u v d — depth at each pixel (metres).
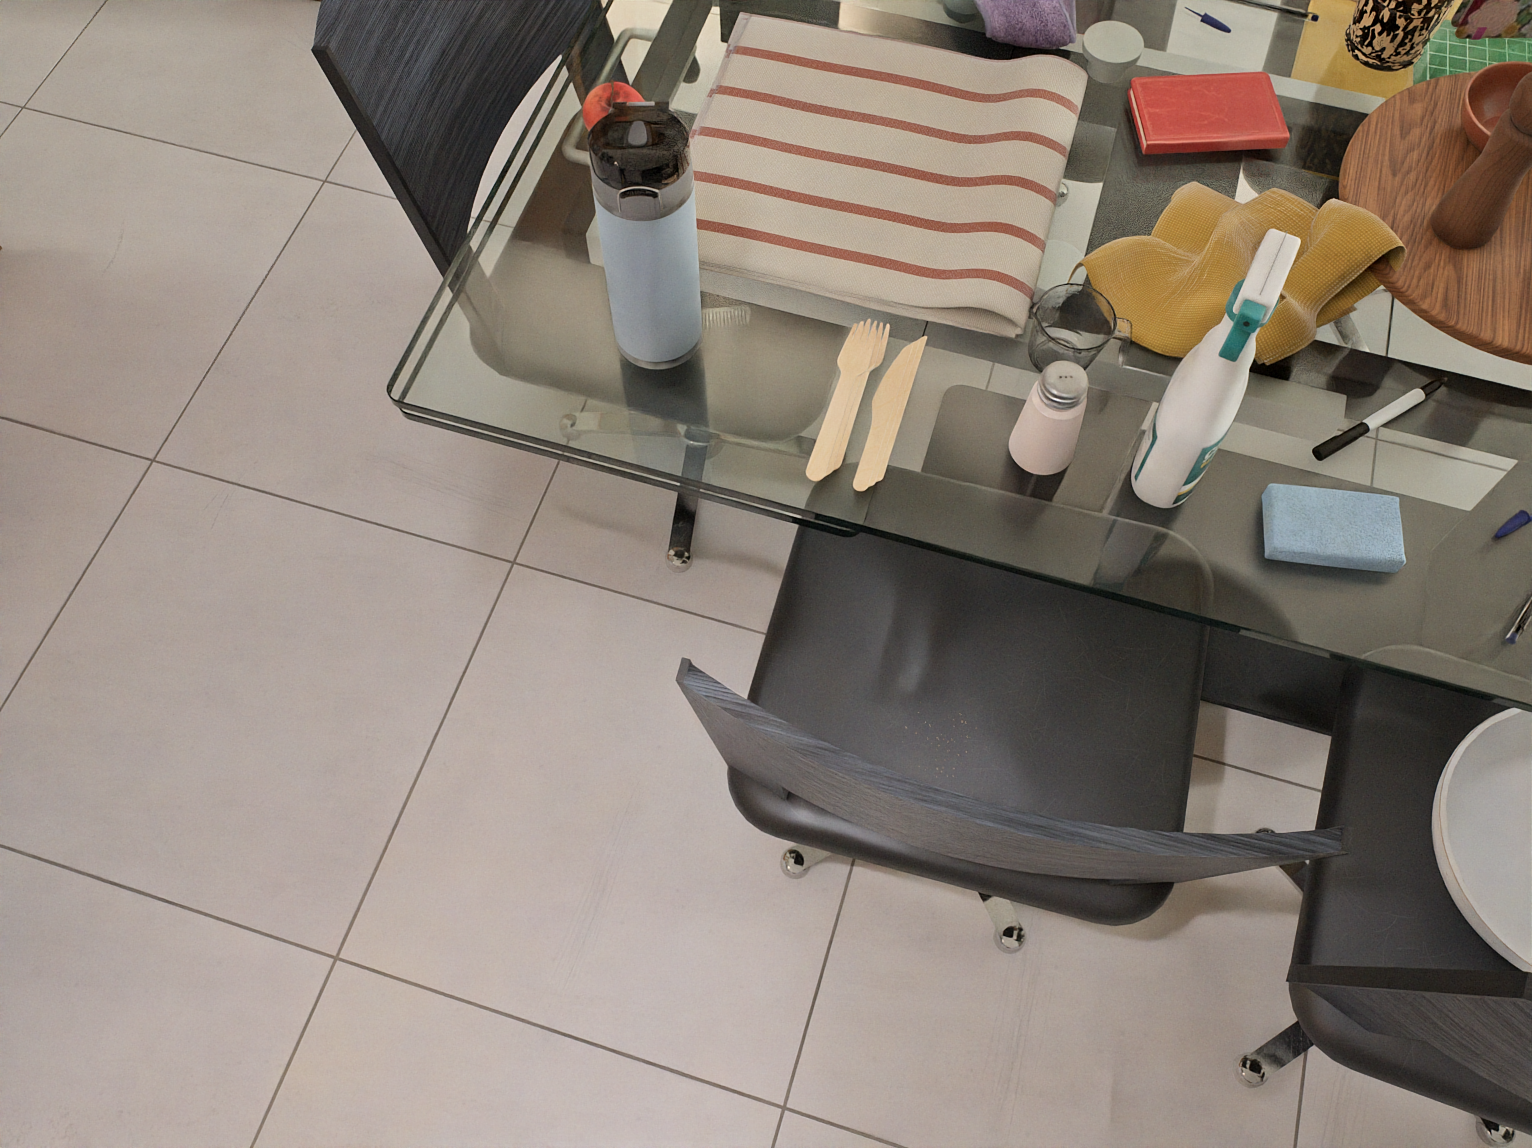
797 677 1.365
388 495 2.006
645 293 1.091
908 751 1.327
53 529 1.980
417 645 1.891
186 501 2.002
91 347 2.135
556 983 1.675
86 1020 1.656
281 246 2.231
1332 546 1.085
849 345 1.192
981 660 1.373
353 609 1.918
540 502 2.001
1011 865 1.108
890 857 1.285
